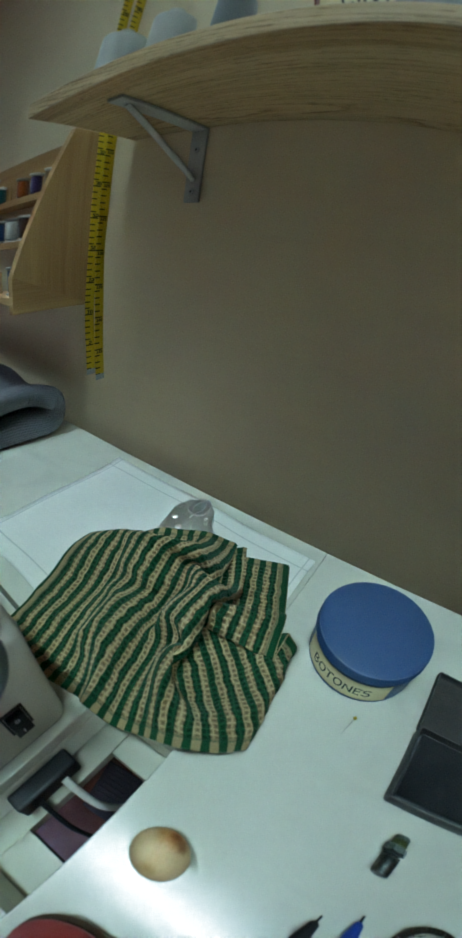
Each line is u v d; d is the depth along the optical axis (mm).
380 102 205
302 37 132
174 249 426
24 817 200
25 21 327
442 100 172
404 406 365
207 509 473
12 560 366
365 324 351
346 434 413
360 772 238
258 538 465
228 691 286
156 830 167
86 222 463
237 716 258
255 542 458
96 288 475
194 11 243
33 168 480
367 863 172
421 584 435
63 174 387
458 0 77
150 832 164
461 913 126
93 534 388
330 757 249
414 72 146
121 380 574
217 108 267
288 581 406
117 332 537
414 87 166
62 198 408
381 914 136
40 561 374
